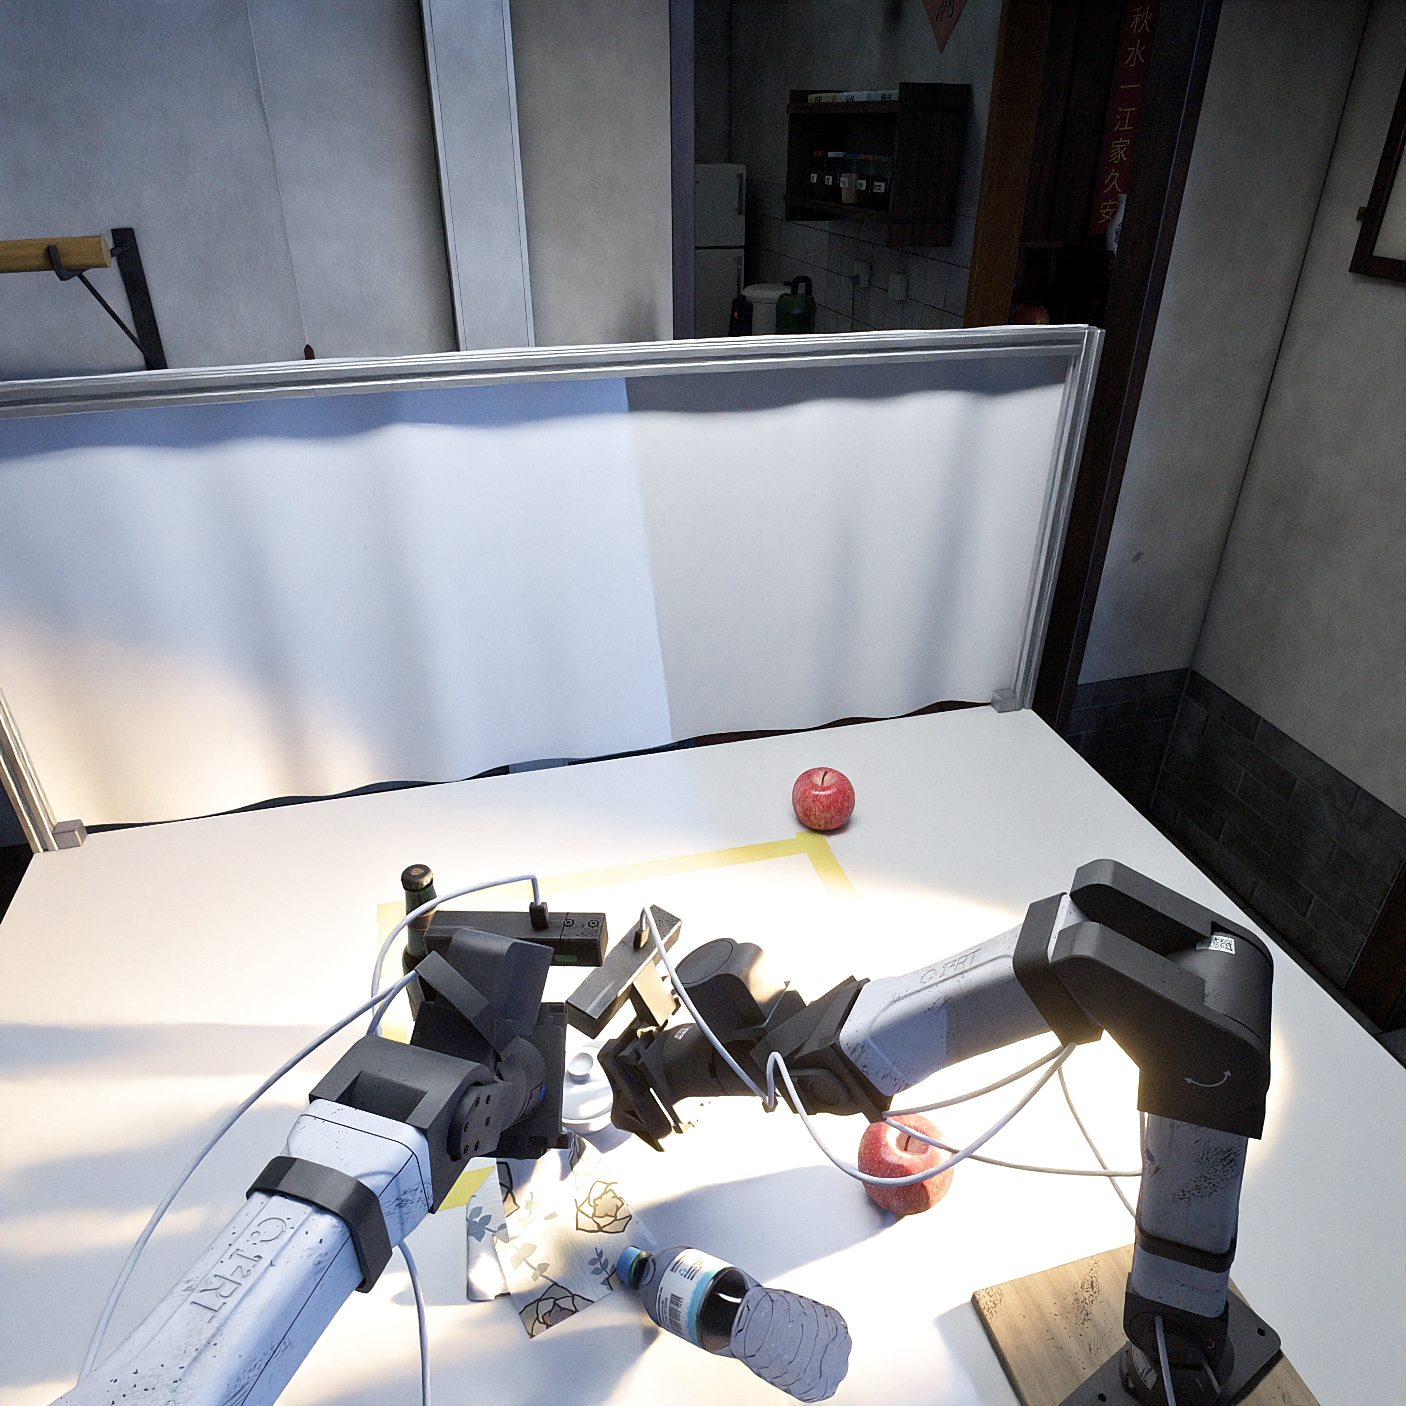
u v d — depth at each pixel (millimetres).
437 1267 805
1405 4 1679
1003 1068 980
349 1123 463
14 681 1186
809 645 1451
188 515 1143
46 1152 888
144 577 1154
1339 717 2050
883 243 3711
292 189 1446
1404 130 1674
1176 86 1754
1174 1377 643
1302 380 2020
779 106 4489
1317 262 1941
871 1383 730
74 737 1240
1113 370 2038
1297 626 2124
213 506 1147
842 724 3074
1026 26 2786
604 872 1234
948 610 1504
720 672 1456
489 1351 749
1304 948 2221
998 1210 850
